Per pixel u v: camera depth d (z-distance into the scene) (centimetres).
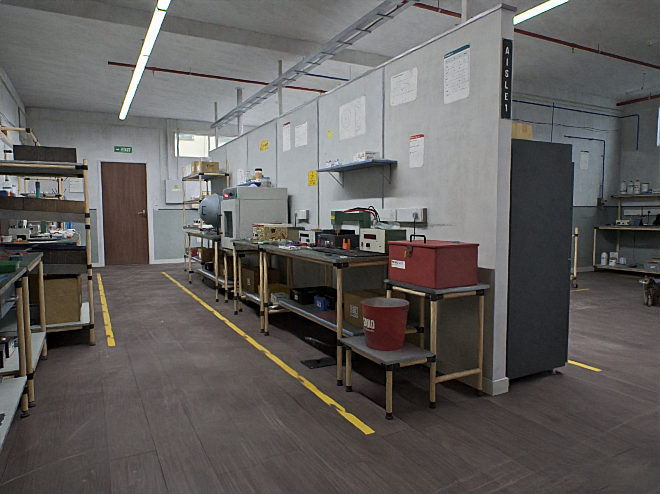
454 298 276.2
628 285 621.6
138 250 898.9
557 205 271.4
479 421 220.6
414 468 180.4
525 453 191.2
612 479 172.4
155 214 909.2
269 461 185.9
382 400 245.7
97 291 592.7
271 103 786.0
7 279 184.5
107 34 479.6
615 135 784.6
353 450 194.2
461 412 230.5
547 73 622.1
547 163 264.9
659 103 737.5
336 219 304.9
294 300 370.4
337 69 600.5
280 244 362.9
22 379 221.5
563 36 490.7
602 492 164.5
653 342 351.7
